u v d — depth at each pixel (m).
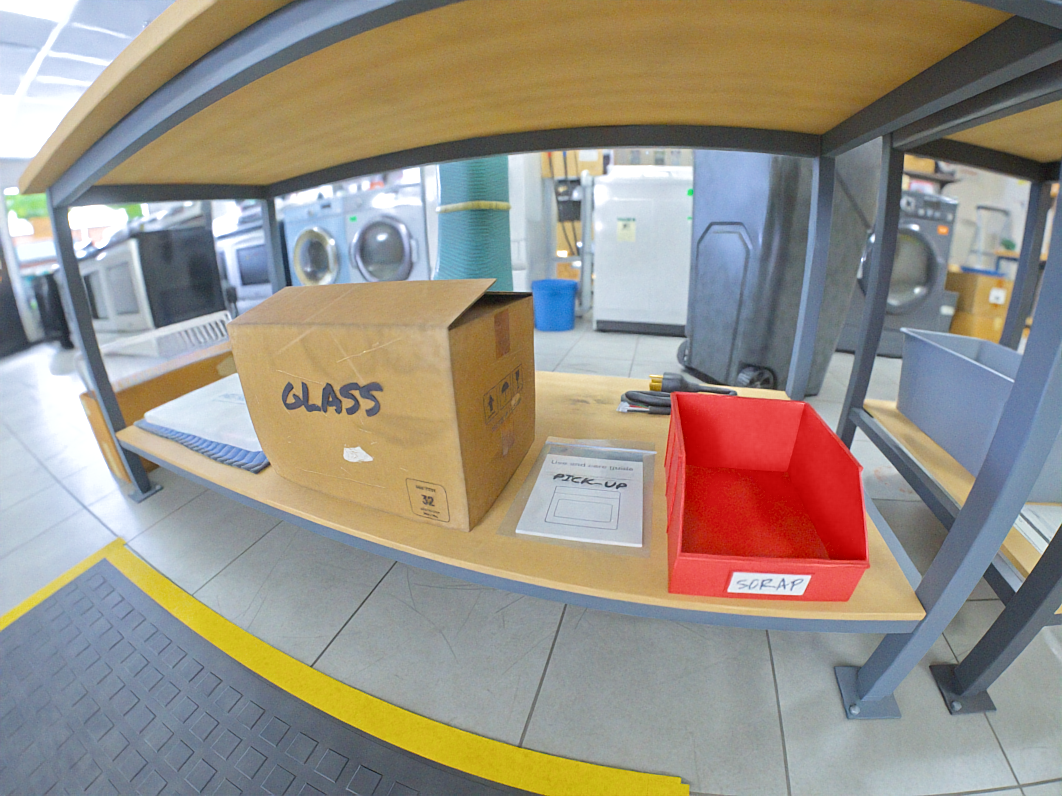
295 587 0.598
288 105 0.506
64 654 0.353
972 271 1.708
